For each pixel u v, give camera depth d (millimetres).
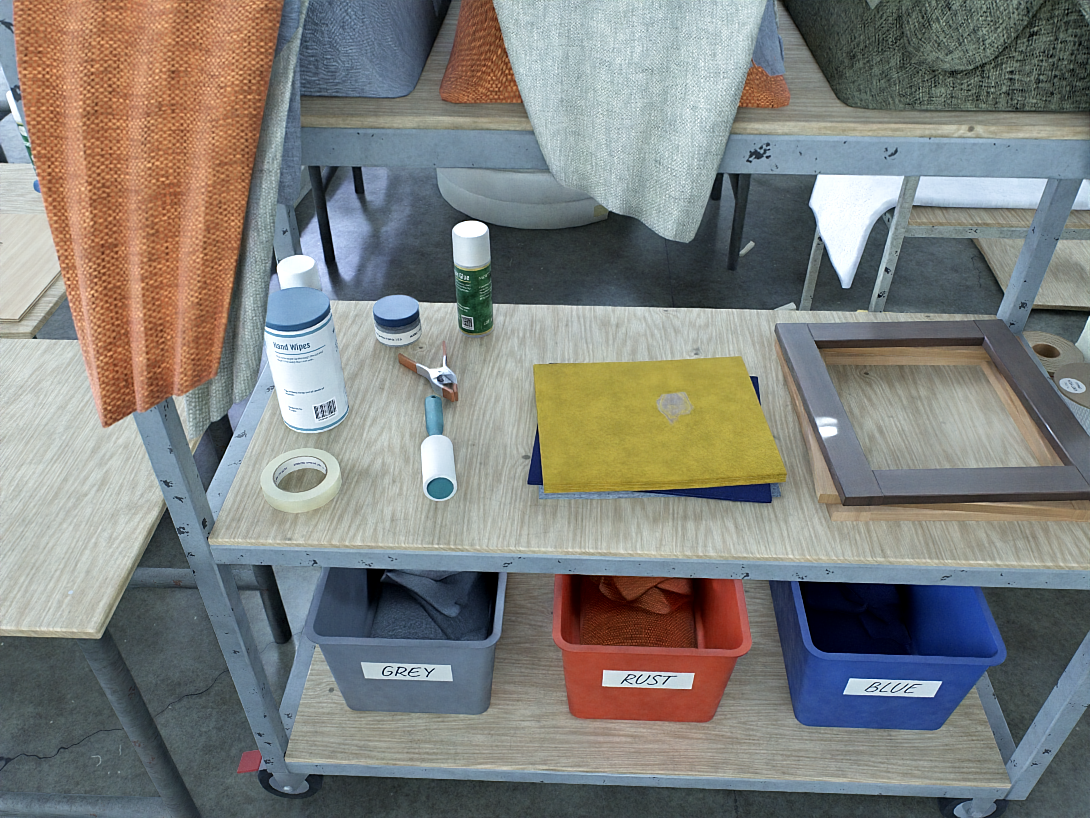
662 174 877
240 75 707
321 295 1391
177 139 716
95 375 747
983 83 887
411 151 905
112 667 1301
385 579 1880
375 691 1679
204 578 1341
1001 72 883
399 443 1446
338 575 1725
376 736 1698
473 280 1596
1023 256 1636
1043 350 2551
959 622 1681
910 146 883
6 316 1705
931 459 1419
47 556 1264
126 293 740
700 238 3592
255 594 2219
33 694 2003
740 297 3259
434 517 1321
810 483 1377
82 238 722
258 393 1565
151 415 1141
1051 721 1502
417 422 1486
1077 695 1445
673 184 872
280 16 721
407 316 1616
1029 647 2103
